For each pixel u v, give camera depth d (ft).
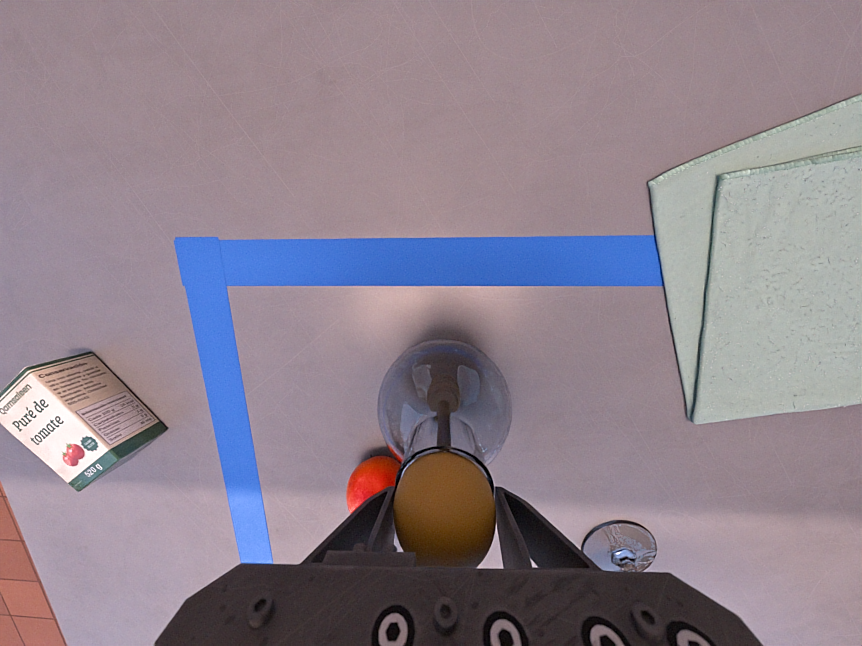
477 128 0.645
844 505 0.796
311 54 0.634
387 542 0.348
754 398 0.706
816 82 0.584
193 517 0.971
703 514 0.833
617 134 0.629
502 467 0.843
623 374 0.753
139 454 0.925
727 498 0.816
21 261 0.797
